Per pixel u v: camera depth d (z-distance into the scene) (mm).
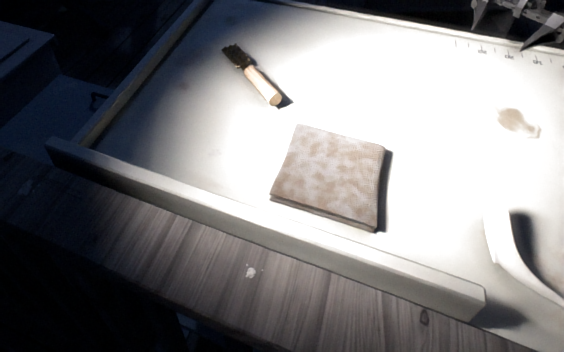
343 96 721
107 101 683
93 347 1052
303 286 410
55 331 1098
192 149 635
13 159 545
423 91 725
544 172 586
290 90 736
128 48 2315
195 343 1174
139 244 449
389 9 1783
